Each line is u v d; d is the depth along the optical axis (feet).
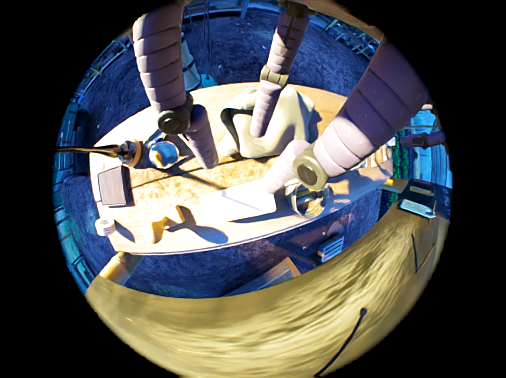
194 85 1.787
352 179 0.833
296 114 0.489
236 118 0.512
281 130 0.520
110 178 0.443
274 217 0.732
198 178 0.612
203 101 0.551
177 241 0.639
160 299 0.246
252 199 0.508
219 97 0.564
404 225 0.275
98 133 2.049
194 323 0.185
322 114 0.694
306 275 0.339
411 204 0.292
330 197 0.802
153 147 0.432
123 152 0.386
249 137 0.548
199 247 0.672
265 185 0.253
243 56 2.965
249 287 4.010
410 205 0.293
